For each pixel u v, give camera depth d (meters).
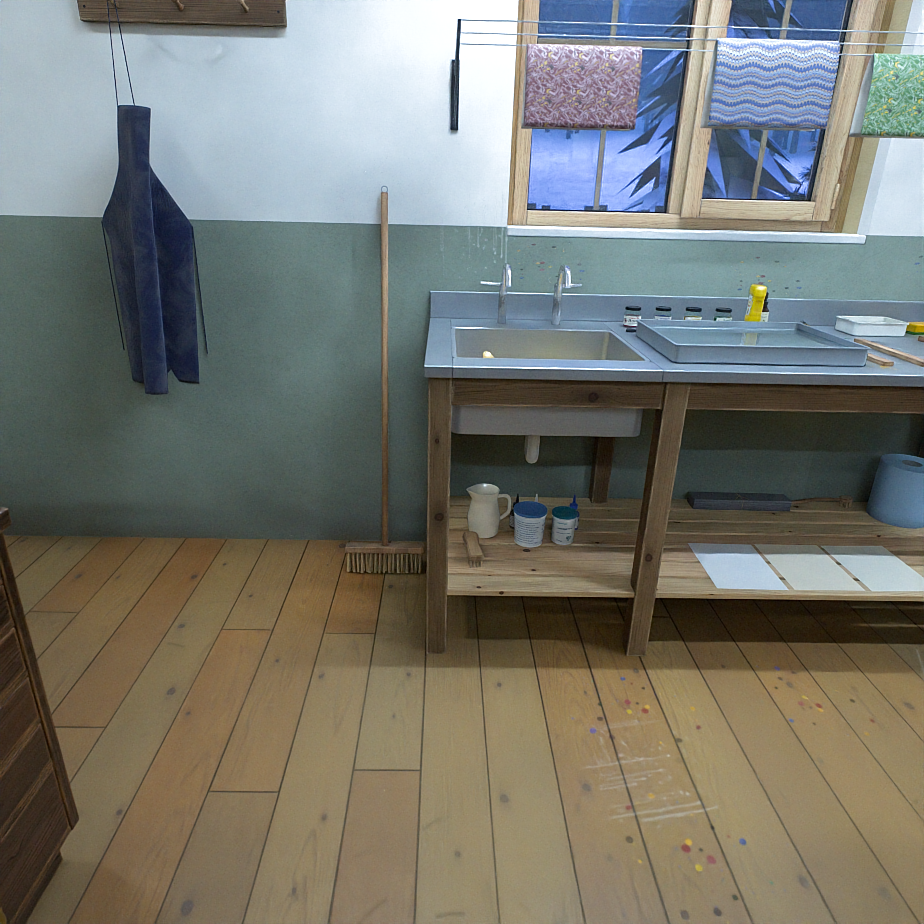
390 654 1.923
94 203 2.089
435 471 1.708
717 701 1.771
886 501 2.298
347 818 1.412
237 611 2.104
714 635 2.043
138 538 2.534
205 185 2.073
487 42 1.935
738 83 1.593
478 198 2.095
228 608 2.118
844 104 2.115
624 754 1.593
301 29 1.917
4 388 2.313
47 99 1.978
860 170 2.192
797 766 1.570
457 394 1.645
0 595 1.053
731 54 1.575
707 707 1.749
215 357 2.280
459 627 2.052
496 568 1.972
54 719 1.657
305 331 2.249
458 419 1.731
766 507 2.384
